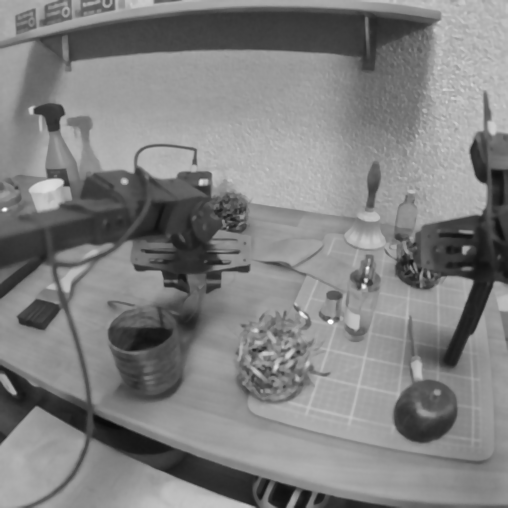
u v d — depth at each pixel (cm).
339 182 84.5
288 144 84.1
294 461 37.9
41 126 84.1
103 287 64.1
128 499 44.5
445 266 36.5
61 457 49.0
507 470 33.1
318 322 56.2
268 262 70.2
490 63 60.1
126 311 45.1
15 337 53.0
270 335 44.4
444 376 46.2
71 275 64.8
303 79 75.7
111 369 48.8
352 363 49.3
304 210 90.9
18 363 48.6
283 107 80.2
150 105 90.5
